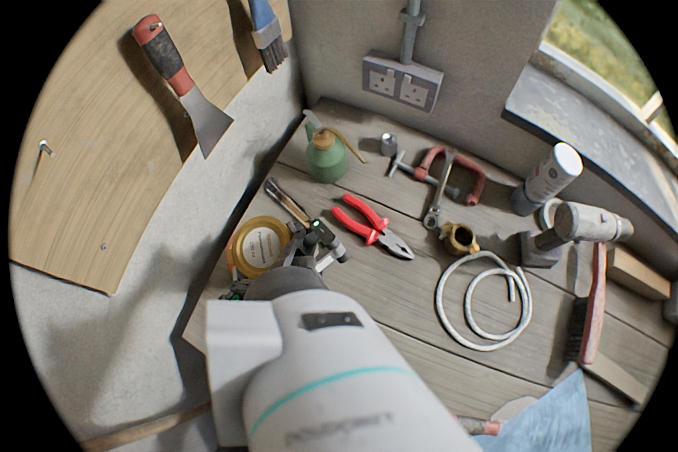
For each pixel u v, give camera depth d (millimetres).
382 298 550
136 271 411
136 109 264
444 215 597
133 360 452
